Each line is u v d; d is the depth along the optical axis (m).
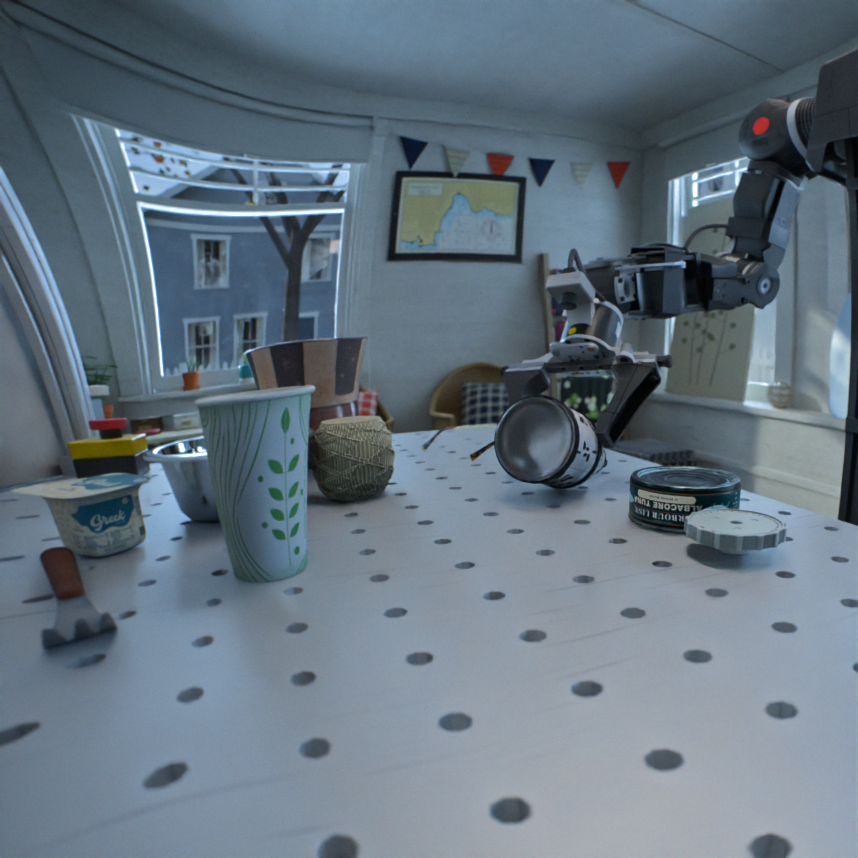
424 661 0.242
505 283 2.696
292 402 0.284
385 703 0.199
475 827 0.143
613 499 0.515
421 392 2.623
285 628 0.247
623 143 2.756
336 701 0.196
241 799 0.135
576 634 0.265
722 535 0.352
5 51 1.551
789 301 2.190
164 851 0.115
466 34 1.652
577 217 2.788
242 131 1.814
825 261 2.014
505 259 2.641
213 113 1.757
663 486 0.416
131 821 0.123
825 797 0.157
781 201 0.654
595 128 2.648
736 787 0.165
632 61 1.897
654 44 1.748
